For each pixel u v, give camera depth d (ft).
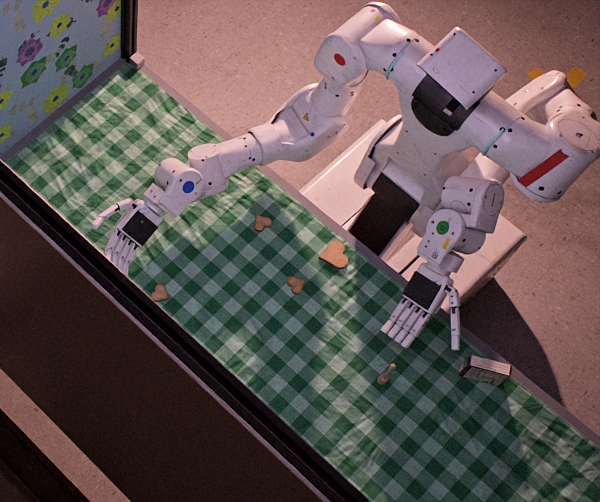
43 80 7.713
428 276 6.924
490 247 8.941
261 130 7.530
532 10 11.581
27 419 9.498
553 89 6.873
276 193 7.903
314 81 11.157
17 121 7.853
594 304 10.050
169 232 7.749
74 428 6.567
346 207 9.099
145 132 8.133
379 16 6.731
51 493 6.471
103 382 4.873
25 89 7.597
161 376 3.953
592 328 9.943
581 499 6.921
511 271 10.193
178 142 8.095
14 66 7.241
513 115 6.256
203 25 11.472
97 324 4.164
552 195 6.368
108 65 8.386
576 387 9.687
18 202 3.937
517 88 11.130
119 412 5.079
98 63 8.221
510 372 7.052
